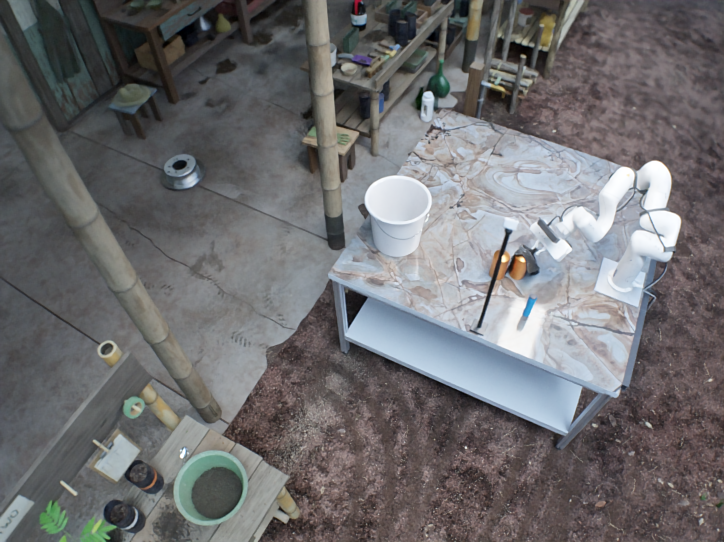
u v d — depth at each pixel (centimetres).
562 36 449.2
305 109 421.8
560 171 269.1
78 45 390.8
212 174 377.6
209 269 326.6
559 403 249.2
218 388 279.3
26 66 358.9
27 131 116.6
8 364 285.8
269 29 500.4
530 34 449.9
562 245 213.7
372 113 355.9
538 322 215.5
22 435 260.6
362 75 344.3
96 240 150.8
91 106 432.2
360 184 370.1
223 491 187.9
